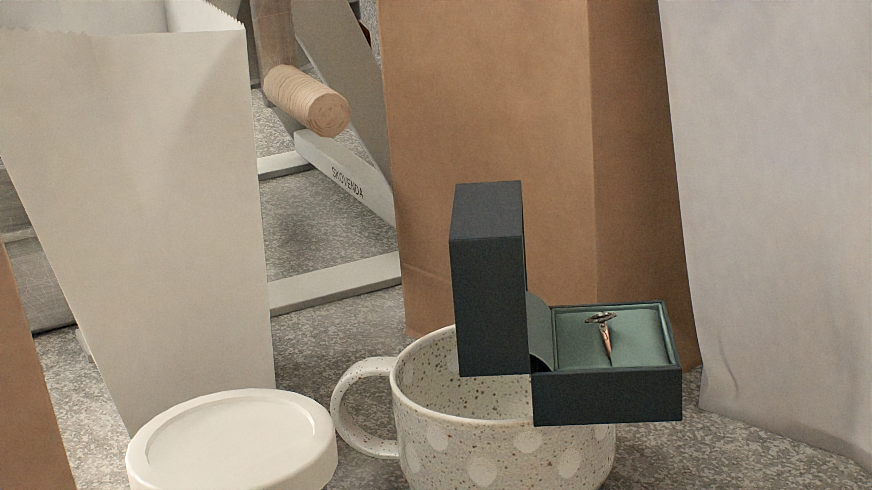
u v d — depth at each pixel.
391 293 0.794
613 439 0.545
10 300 0.351
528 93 0.608
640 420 0.497
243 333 0.573
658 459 0.597
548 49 0.593
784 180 0.539
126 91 0.539
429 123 0.664
